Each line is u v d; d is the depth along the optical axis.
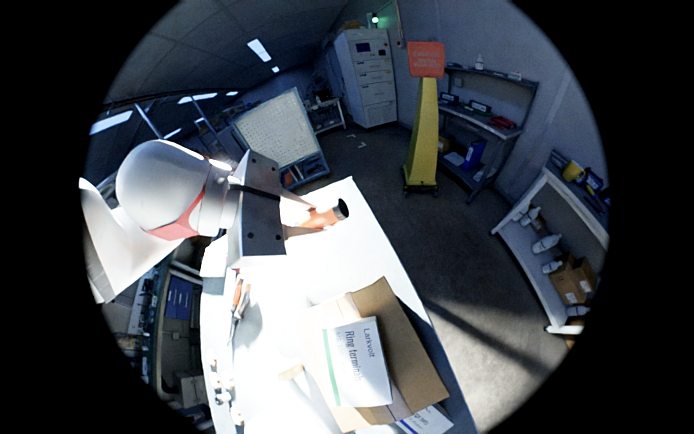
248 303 0.263
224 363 0.140
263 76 4.529
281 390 0.114
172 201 0.050
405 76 1.445
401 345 0.100
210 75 1.507
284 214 0.431
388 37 1.073
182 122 2.516
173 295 0.464
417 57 0.466
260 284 0.294
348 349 0.089
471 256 0.774
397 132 2.179
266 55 2.296
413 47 0.418
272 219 0.130
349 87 1.981
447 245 0.898
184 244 1.139
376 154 1.858
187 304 0.555
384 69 1.511
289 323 0.223
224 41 0.765
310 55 4.211
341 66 1.721
